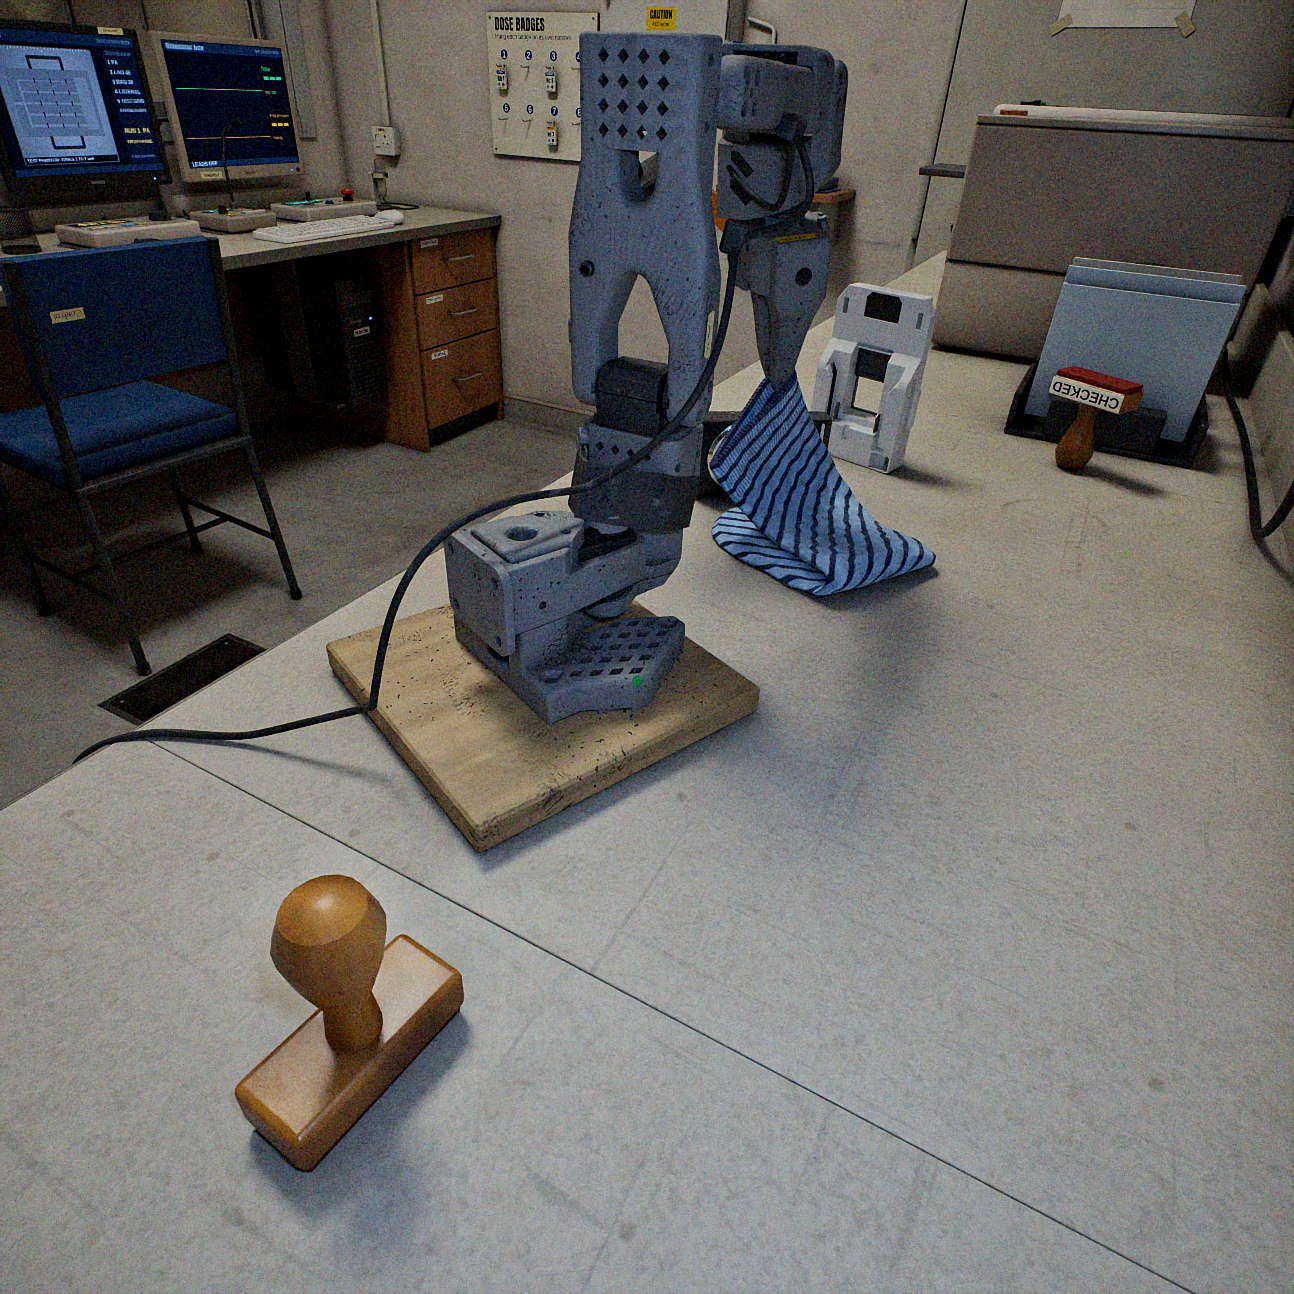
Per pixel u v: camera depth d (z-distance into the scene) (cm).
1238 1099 25.0
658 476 36.9
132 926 28.4
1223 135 77.8
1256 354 90.5
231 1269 20.4
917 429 74.9
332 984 20.4
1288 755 38.6
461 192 297.0
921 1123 24.0
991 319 94.4
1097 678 43.2
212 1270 20.4
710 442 57.5
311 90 293.6
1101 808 35.2
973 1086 25.0
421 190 304.5
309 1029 23.6
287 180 295.8
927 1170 23.0
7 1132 22.8
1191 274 70.0
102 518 248.6
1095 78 149.7
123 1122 23.2
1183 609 49.6
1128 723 40.2
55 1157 22.4
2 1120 23.1
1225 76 141.5
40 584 200.4
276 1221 21.3
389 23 279.7
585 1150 23.1
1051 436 73.2
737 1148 23.3
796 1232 21.6
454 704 36.7
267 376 294.5
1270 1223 22.2
